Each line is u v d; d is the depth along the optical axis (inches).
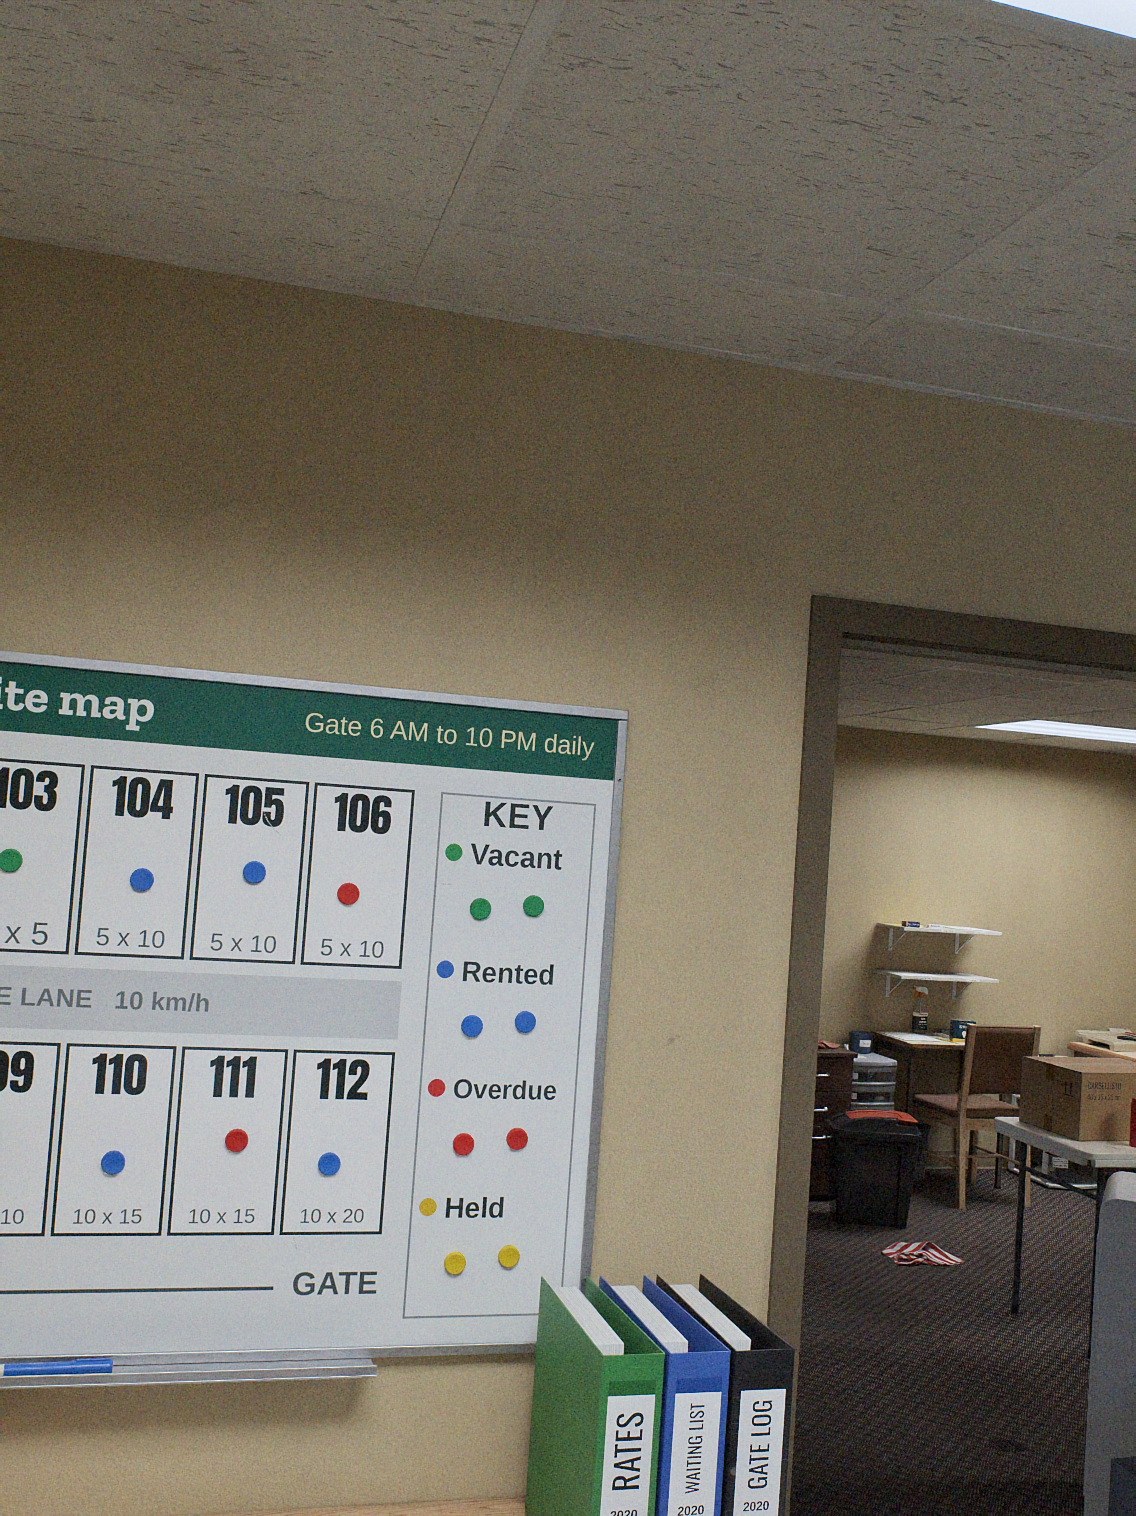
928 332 75.05
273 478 73.64
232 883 71.84
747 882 80.09
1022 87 50.76
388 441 75.37
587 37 49.58
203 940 71.35
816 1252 235.14
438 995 74.52
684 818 79.19
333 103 55.41
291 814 72.77
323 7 48.85
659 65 51.06
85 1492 69.38
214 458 72.85
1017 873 314.33
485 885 75.42
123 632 71.32
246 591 73.06
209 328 73.01
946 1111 277.39
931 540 84.08
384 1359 73.60
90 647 70.86
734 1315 71.57
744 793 80.24
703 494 80.19
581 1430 64.88
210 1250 70.91
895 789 306.80
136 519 71.69
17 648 69.92
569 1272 75.93
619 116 54.88
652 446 79.45
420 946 74.35
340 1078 72.97
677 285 71.13
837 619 81.78
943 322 73.29
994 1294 218.45
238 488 73.13
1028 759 316.12
